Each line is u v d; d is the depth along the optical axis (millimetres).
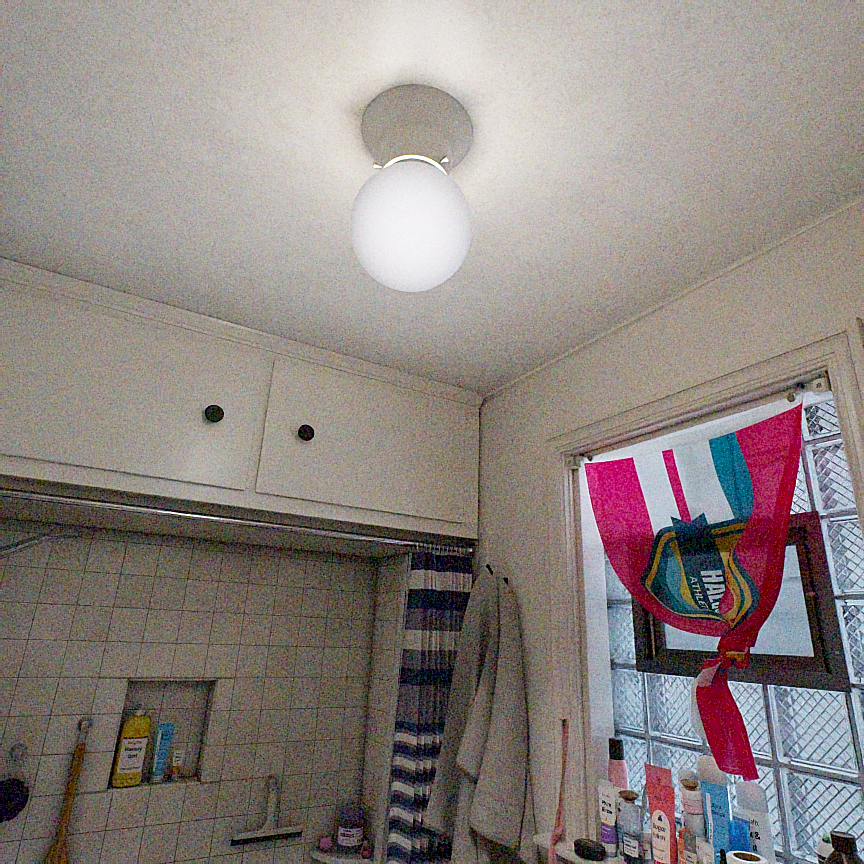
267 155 1048
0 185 1150
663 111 927
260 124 983
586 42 825
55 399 1377
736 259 1276
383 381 1880
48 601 1891
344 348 1761
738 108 916
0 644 1800
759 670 1173
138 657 1978
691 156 1011
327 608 2359
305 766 2157
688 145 988
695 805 1161
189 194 1152
